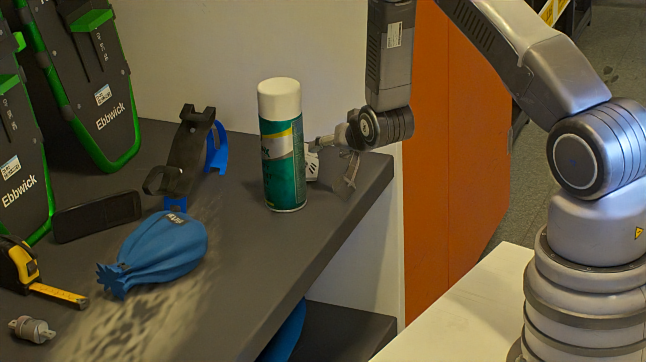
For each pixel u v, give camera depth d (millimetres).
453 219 2816
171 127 2222
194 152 1964
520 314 1835
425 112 2526
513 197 3434
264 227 1924
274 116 1884
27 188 1909
